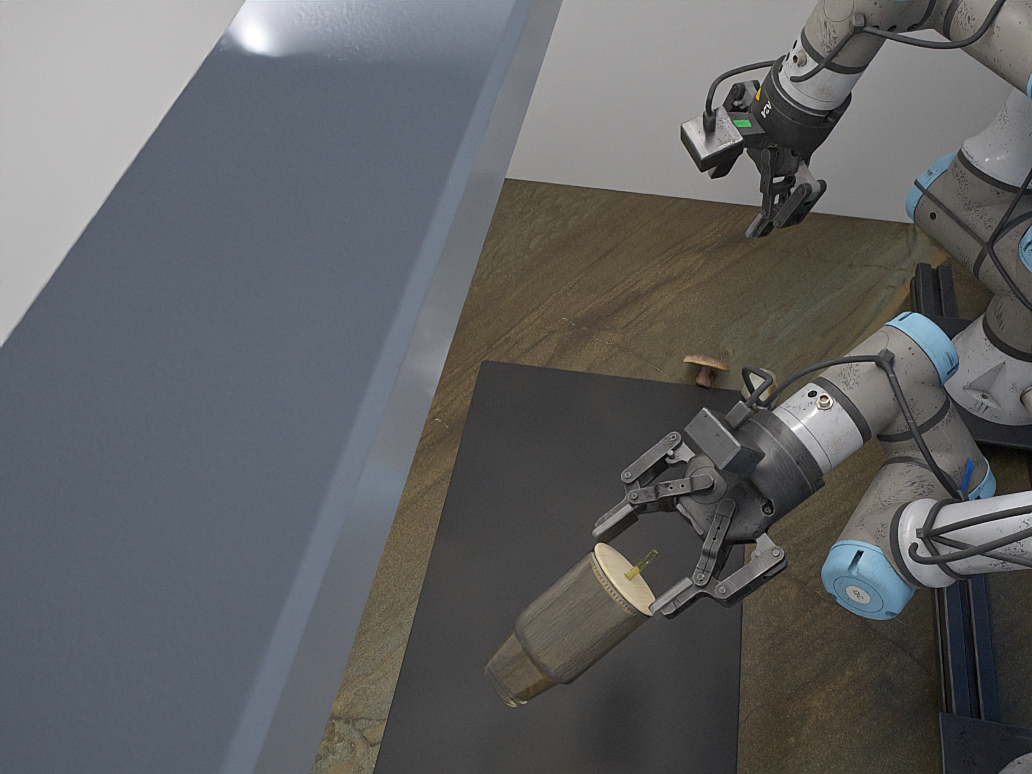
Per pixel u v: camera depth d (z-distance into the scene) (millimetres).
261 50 115
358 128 105
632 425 1133
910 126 1231
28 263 579
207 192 99
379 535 87
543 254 1321
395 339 86
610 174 1381
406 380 88
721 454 675
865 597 715
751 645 963
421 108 107
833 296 1259
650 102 1280
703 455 777
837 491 1072
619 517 776
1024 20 729
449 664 955
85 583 71
